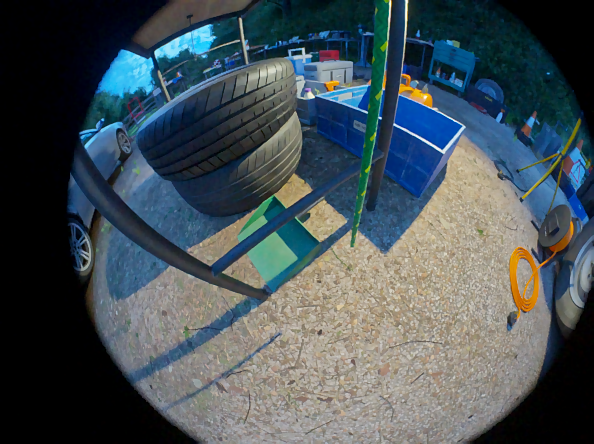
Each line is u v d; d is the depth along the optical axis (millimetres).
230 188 412
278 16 5559
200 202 414
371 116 100
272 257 439
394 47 162
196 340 270
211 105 221
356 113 529
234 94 241
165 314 287
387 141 320
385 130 300
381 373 260
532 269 333
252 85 260
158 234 110
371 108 95
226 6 183
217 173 366
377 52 62
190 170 294
